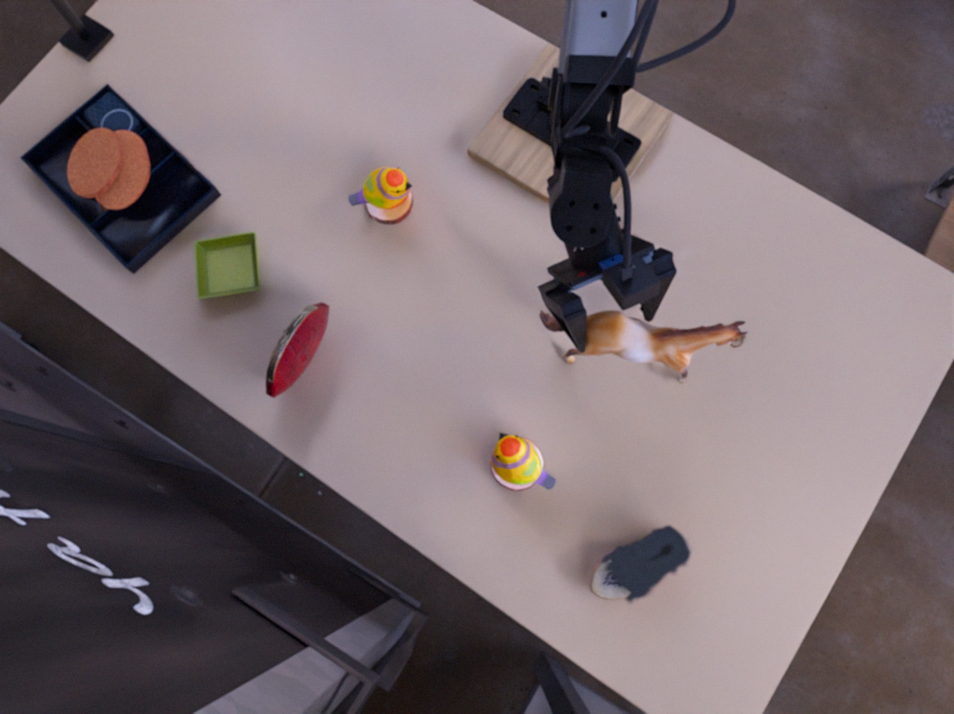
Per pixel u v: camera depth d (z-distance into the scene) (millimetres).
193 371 957
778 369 939
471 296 974
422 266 986
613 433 923
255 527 1161
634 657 856
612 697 1535
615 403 933
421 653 1567
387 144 1034
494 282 978
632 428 924
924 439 1654
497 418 932
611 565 852
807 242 982
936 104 1869
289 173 1026
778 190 1002
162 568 647
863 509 892
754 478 905
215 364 959
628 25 671
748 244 983
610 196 665
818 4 1954
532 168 1001
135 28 1095
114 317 979
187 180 1018
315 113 1050
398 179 935
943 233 1609
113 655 423
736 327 802
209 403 1717
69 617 435
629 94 1027
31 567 472
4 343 1427
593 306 966
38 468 712
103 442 1044
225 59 1077
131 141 995
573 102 688
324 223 1006
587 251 752
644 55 1925
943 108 1866
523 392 940
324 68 1068
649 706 842
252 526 1153
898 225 1787
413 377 948
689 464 911
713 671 850
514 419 931
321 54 1075
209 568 746
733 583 874
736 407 928
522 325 962
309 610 836
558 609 872
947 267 1588
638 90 1899
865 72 1897
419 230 1000
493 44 1072
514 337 958
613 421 927
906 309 955
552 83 876
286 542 1204
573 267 780
